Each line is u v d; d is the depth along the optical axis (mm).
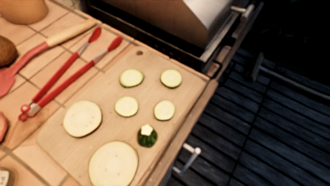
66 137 339
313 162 1235
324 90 1551
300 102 1480
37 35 500
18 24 519
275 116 1403
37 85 416
